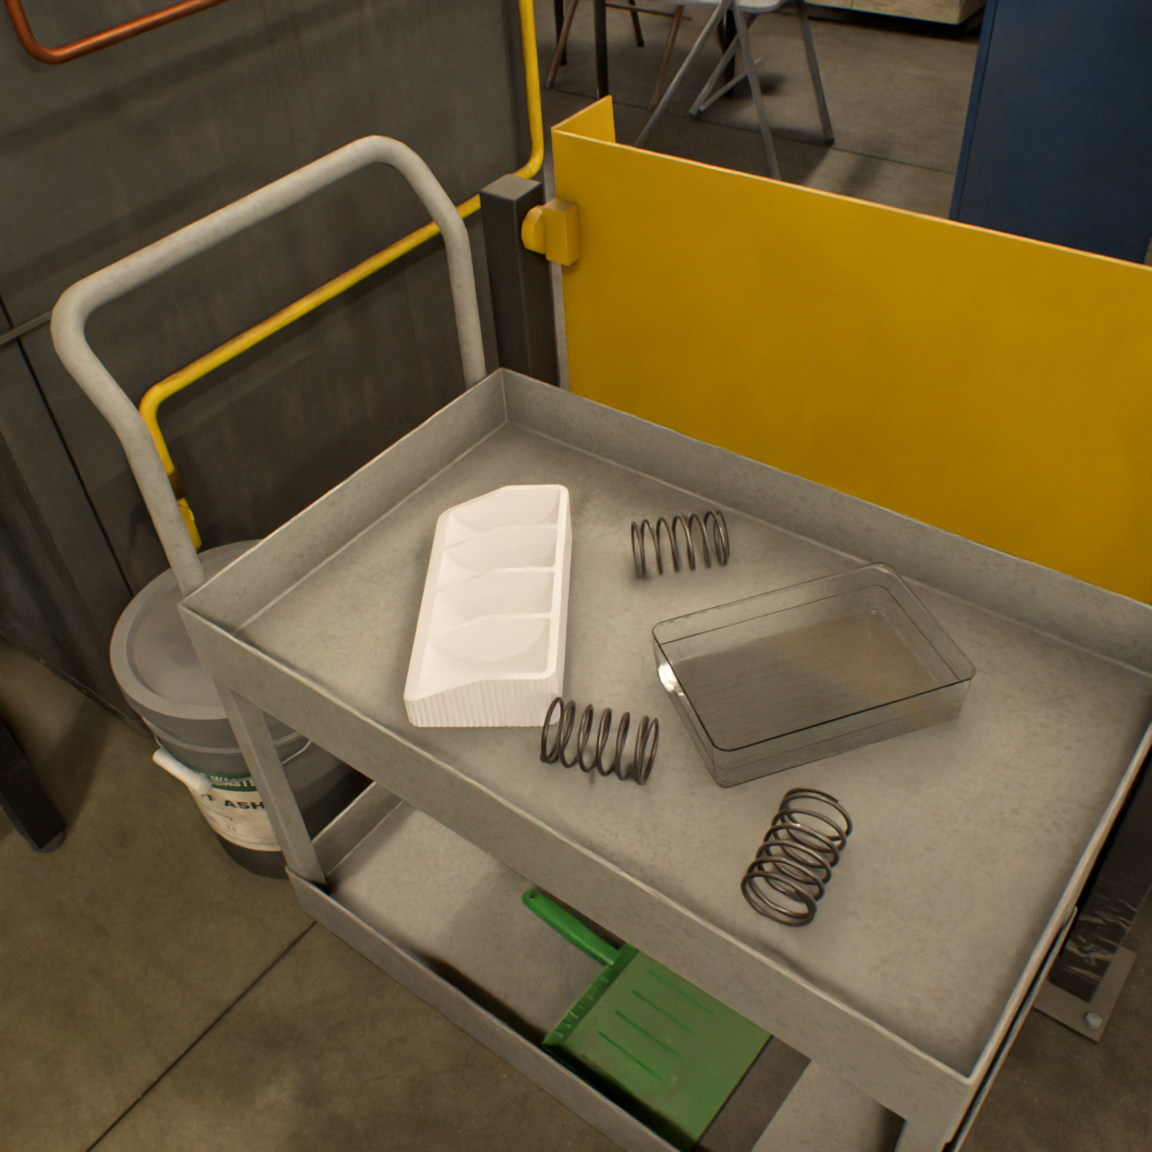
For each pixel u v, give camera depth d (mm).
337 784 1489
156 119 1386
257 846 1531
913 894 841
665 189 1114
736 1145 1121
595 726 977
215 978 1491
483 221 1231
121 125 1353
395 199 1754
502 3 1776
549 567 1038
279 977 1486
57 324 902
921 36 3828
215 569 1515
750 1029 1203
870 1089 748
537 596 1058
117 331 1456
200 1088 1386
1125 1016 1372
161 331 1509
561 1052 1200
